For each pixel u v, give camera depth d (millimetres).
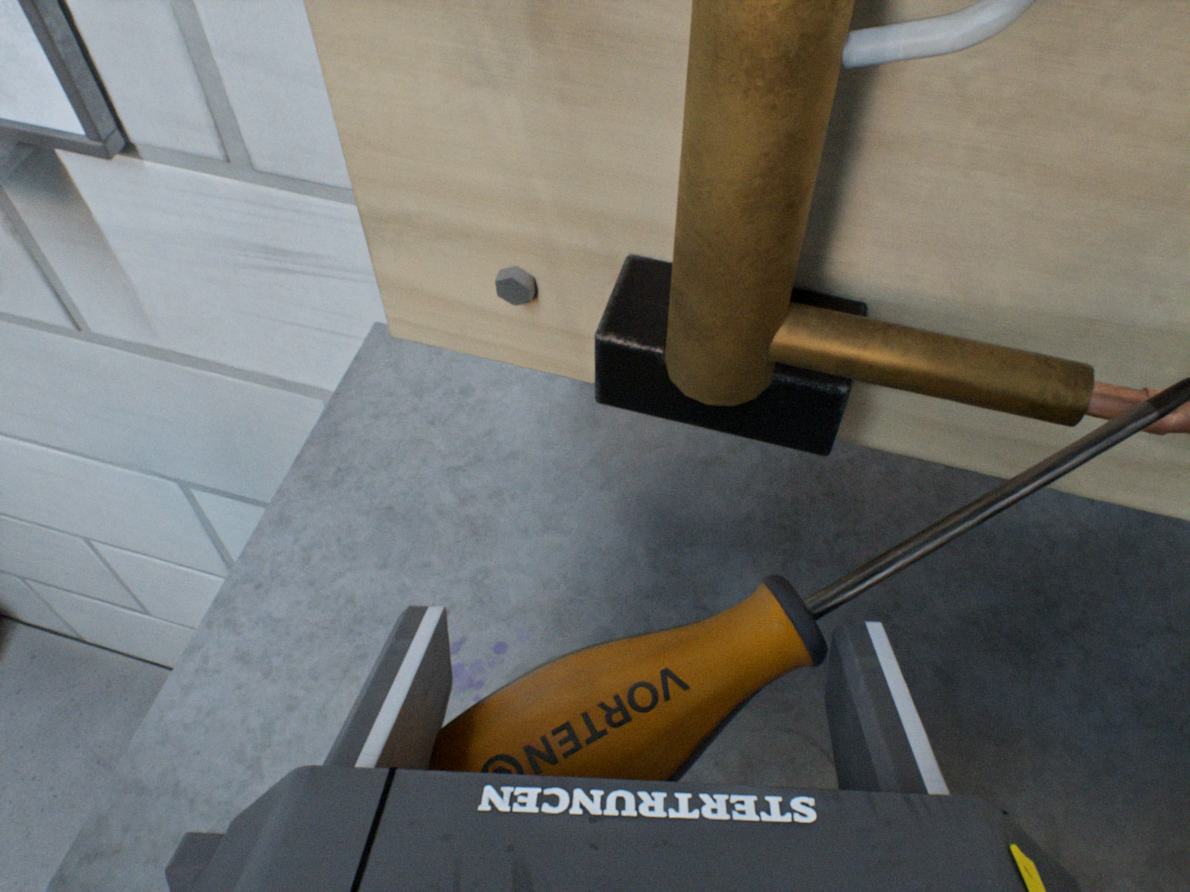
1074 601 513
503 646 502
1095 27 230
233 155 553
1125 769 463
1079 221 271
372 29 290
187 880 135
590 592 519
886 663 175
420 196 338
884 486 555
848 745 172
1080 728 475
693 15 213
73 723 1413
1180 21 223
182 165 572
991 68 244
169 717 483
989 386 271
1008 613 510
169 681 494
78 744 1395
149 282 675
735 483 557
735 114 216
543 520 545
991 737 473
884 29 245
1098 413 270
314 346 677
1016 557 528
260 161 547
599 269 341
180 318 699
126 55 515
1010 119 254
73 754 1387
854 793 128
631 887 115
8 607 1463
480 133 309
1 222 669
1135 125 245
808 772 464
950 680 489
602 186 311
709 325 271
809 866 118
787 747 471
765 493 553
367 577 526
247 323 679
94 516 1057
